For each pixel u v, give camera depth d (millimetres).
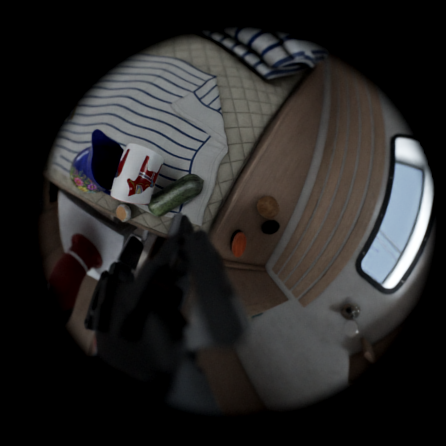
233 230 361
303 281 339
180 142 171
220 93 132
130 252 71
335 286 223
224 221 293
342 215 250
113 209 163
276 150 280
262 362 309
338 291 207
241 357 484
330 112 195
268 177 318
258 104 176
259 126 217
